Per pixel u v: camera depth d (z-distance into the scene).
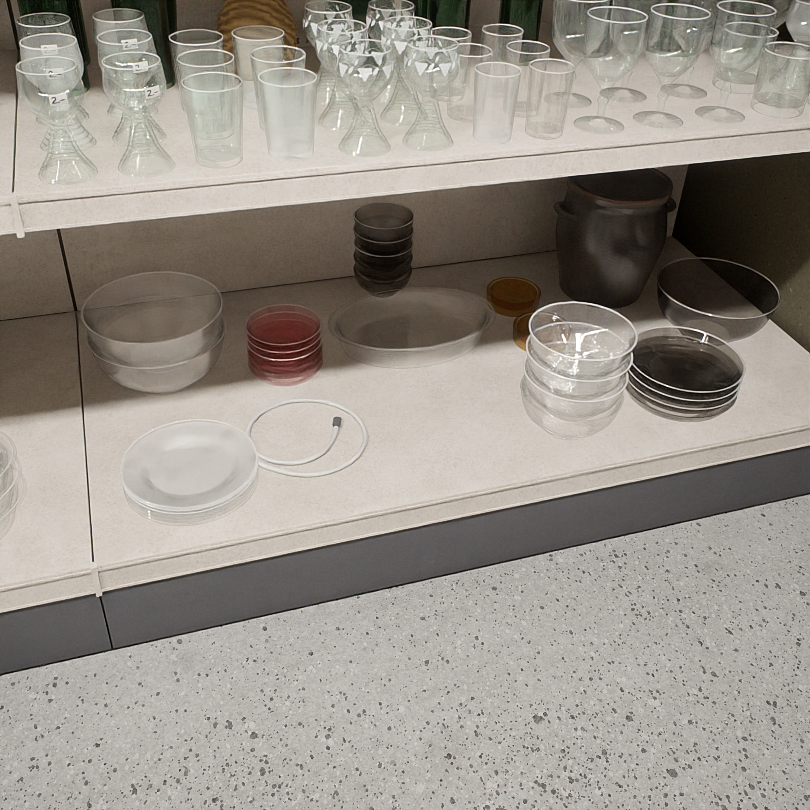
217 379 1.600
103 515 1.324
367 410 1.546
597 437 1.511
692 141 1.278
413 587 1.446
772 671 1.343
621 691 1.306
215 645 1.343
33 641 1.273
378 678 1.308
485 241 1.960
